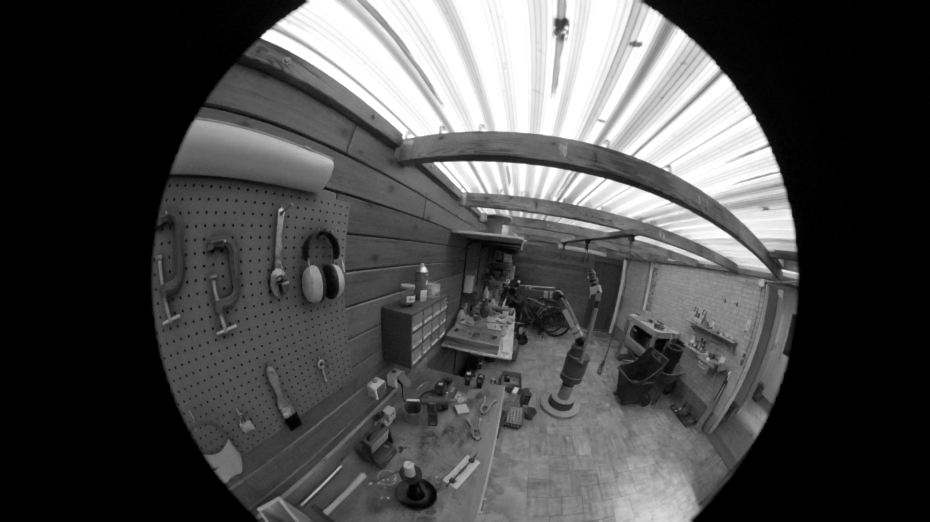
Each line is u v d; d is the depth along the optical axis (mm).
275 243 278
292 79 129
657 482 484
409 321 758
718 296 1229
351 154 462
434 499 390
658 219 1123
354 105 358
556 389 2176
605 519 393
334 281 426
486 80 342
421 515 308
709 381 1013
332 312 499
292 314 352
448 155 656
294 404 315
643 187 522
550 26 122
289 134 230
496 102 438
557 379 2647
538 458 1259
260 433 162
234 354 166
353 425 584
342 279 452
